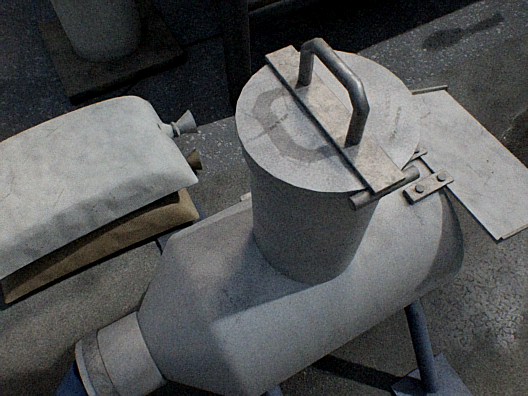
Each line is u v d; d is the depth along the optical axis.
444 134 0.526
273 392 0.509
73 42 0.950
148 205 0.716
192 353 0.421
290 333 0.423
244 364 0.411
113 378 0.435
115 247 0.734
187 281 0.420
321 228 0.320
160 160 0.670
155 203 0.720
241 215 0.470
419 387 0.637
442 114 0.555
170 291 0.435
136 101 0.739
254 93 0.302
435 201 0.465
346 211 0.300
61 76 0.952
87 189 0.629
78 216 0.637
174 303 0.428
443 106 0.569
